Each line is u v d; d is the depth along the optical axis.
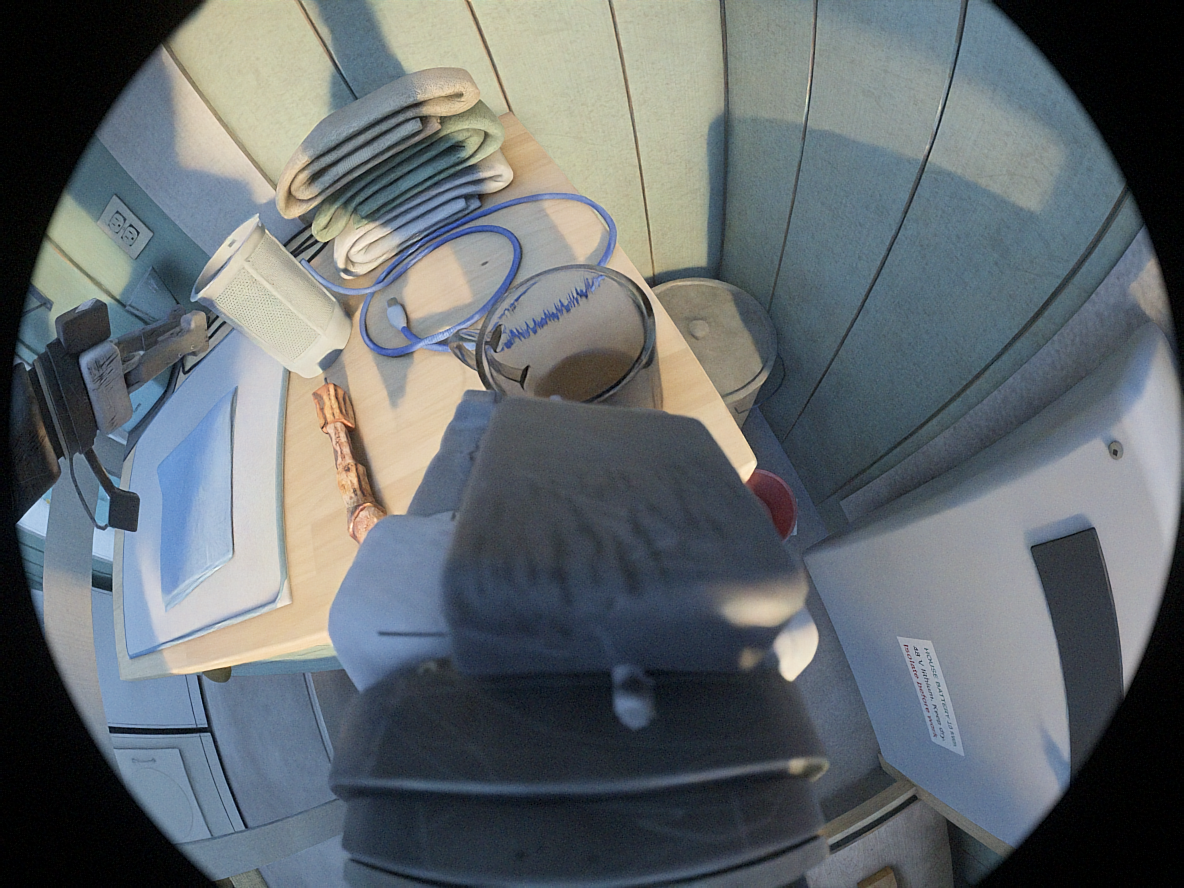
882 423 0.573
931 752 0.317
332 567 0.225
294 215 0.245
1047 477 0.145
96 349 0.086
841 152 0.376
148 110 0.137
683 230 0.791
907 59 0.189
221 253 0.208
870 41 0.210
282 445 0.274
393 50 0.301
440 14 0.281
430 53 0.328
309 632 0.209
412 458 0.243
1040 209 0.157
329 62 0.272
